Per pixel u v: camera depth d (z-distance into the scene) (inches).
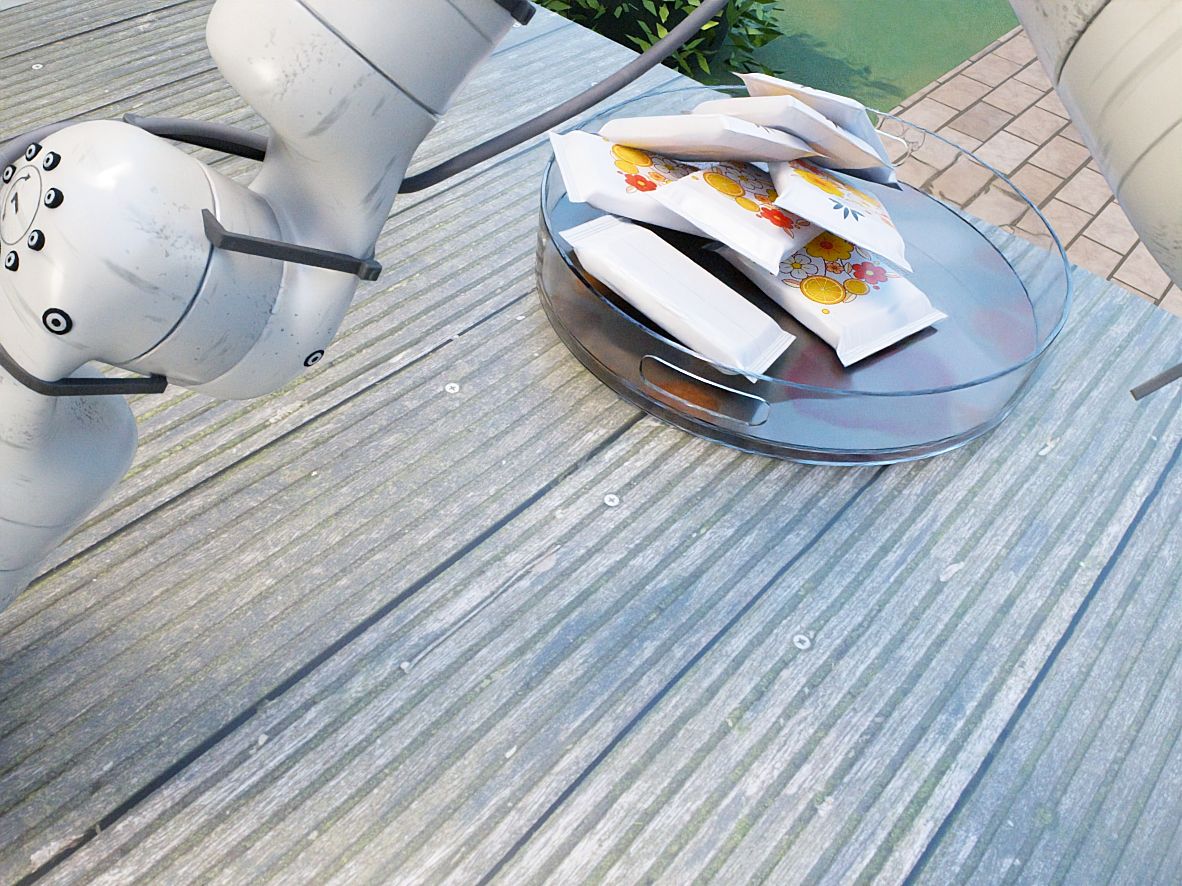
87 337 10.97
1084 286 32.84
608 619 21.97
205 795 18.49
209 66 37.32
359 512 23.39
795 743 20.35
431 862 18.04
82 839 17.72
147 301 10.99
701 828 18.94
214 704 19.75
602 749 19.85
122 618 20.88
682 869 18.38
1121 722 21.42
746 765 19.91
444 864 18.04
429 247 30.87
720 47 107.13
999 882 18.75
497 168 34.39
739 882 18.32
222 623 21.01
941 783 20.06
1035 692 21.76
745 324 26.63
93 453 13.00
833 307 28.31
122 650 20.37
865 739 20.57
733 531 24.09
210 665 20.32
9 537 13.00
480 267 30.43
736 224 27.23
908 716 21.04
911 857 18.94
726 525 24.20
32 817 17.88
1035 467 26.65
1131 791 20.30
